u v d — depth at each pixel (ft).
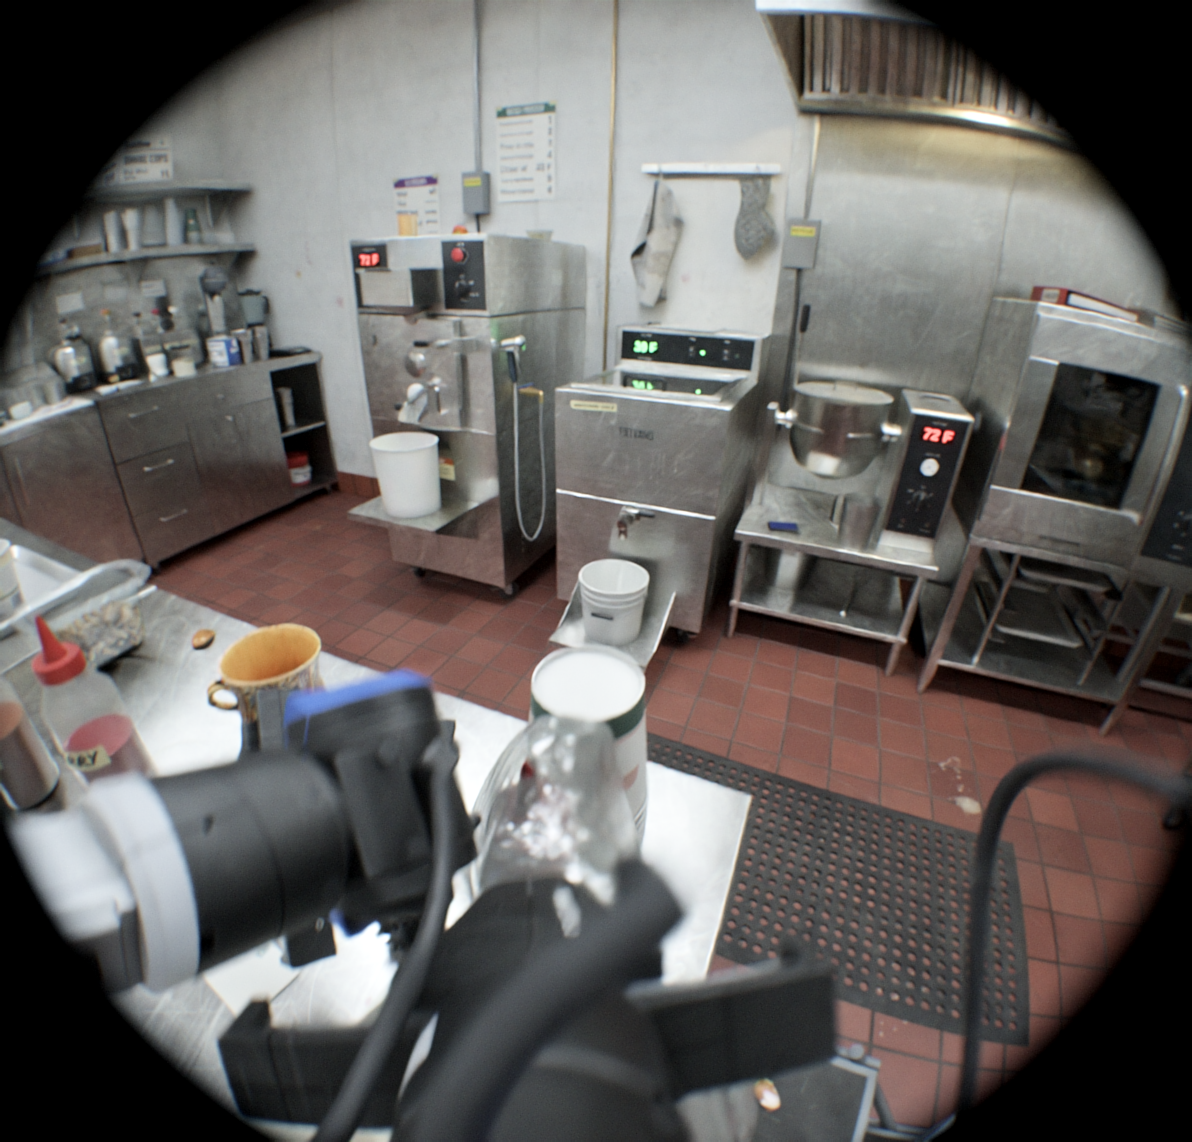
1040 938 3.988
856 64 5.371
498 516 7.417
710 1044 0.399
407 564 9.359
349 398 11.009
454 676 6.852
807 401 6.615
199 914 0.395
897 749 5.952
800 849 4.850
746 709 6.487
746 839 4.943
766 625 8.052
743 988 0.409
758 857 4.781
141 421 7.835
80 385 7.704
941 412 5.834
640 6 6.281
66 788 1.577
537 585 8.876
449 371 6.572
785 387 7.746
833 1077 2.186
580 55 6.836
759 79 6.255
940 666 7.275
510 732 1.944
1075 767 0.441
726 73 6.353
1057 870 4.541
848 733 6.168
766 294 7.416
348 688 0.707
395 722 0.638
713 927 1.360
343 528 10.557
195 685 2.075
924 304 6.695
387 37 7.538
